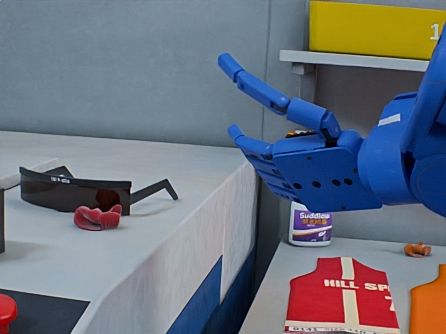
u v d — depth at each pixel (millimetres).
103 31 1617
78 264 716
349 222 1588
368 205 679
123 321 693
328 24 1228
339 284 1246
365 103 1543
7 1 1646
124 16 1604
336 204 698
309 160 665
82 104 1652
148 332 787
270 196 1610
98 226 855
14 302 575
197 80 1598
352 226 1588
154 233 850
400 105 647
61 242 789
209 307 1137
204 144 1617
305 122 644
